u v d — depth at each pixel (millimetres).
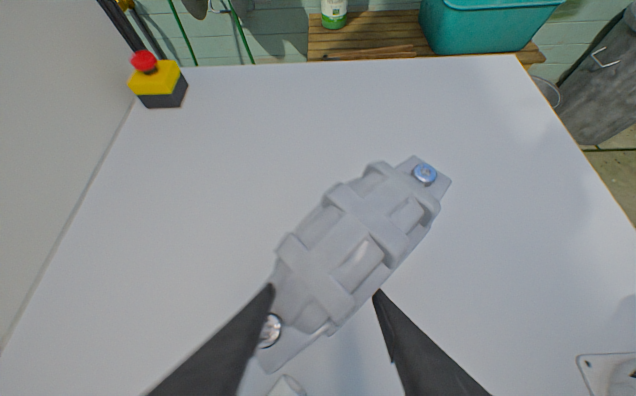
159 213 345
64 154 340
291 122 424
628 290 275
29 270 296
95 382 250
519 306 271
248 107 447
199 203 350
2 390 250
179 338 267
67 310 285
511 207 330
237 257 309
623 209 1190
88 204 356
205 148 401
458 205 334
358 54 952
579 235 308
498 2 1053
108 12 408
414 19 1085
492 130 399
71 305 288
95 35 391
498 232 314
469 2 1055
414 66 489
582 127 1307
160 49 1310
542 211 326
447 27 856
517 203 333
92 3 387
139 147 408
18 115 289
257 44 1290
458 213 328
